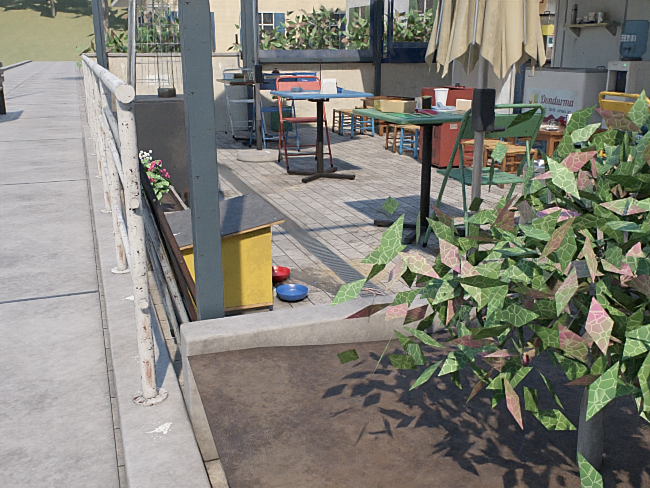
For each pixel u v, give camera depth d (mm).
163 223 1998
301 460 1356
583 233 1084
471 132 3301
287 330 1826
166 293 2084
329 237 4037
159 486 1530
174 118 4196
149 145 4187
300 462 1350
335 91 5506
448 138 6186
